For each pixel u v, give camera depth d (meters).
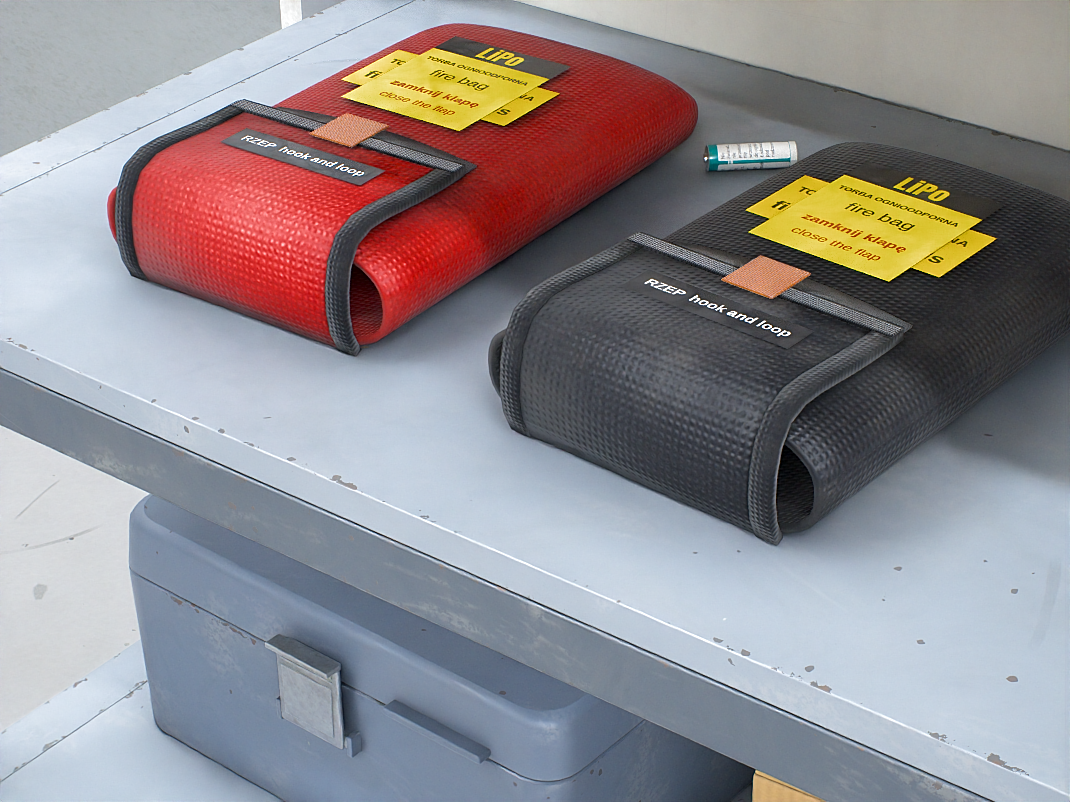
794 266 1.094
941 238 1.112
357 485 1.050
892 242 1.109
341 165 1.174
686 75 1.434
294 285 1.139
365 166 1.173
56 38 2.008
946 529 1.015
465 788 1.301
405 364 1.141
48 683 1.799
